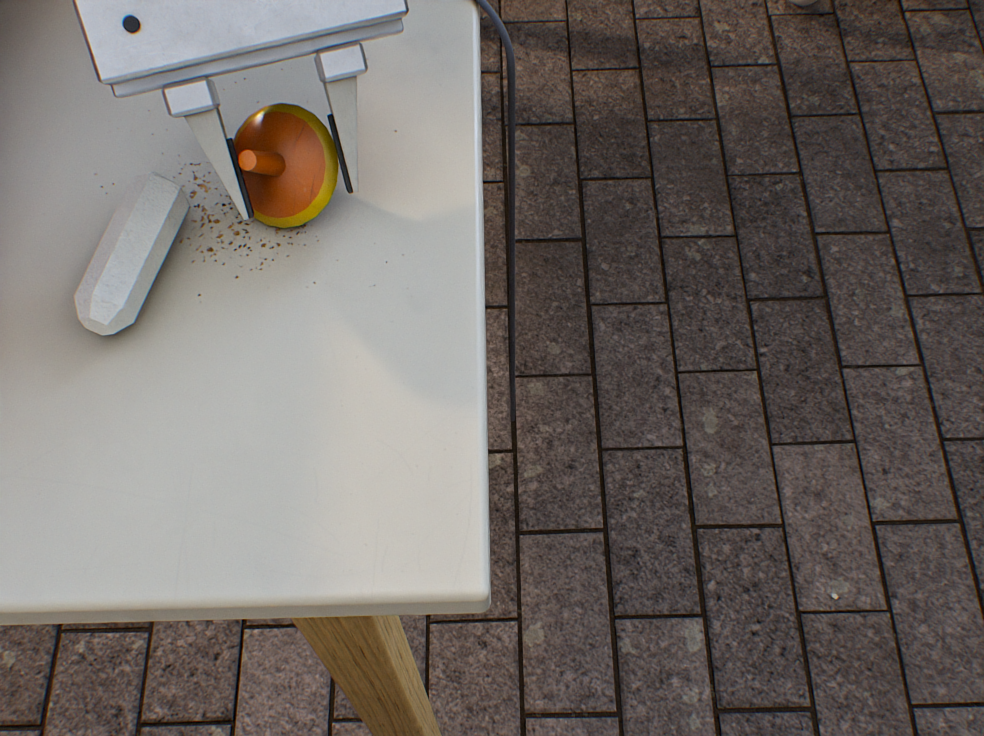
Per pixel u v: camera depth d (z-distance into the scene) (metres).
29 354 0.412
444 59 0.484
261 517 0.378
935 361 1.228
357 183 0.418
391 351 0.410
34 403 0.402
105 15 0.370
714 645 1.075
